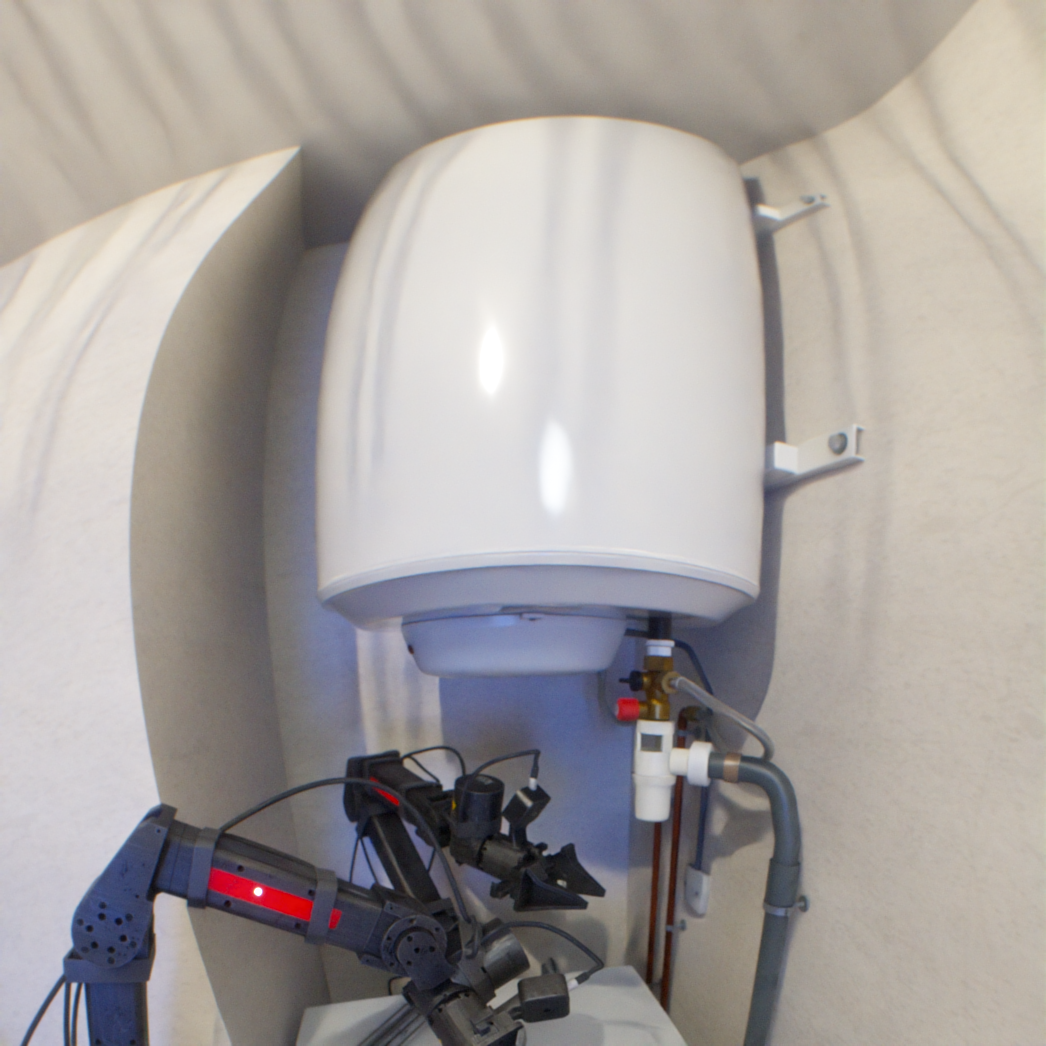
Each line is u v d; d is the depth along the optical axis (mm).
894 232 157
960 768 455
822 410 448
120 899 347
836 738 610
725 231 238
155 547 410
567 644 604
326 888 446
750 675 747
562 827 1294
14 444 195
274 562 838
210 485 511
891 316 284
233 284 247
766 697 723
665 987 1175
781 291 381
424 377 322
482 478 375
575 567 434
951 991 515
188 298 180
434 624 569
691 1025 1156
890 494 421
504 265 242
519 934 1402
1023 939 426
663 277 270
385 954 498
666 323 307
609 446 370
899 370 327
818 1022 742
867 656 529
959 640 415
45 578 330
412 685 1046
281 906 435
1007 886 433
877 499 439
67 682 400
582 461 373
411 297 267
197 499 483
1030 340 177
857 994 657
